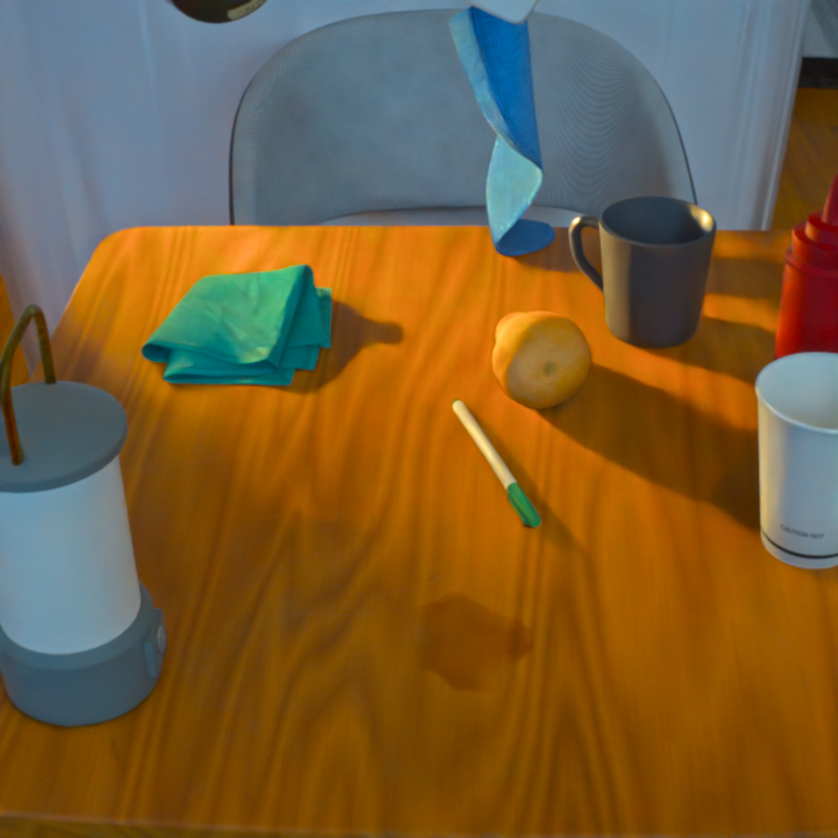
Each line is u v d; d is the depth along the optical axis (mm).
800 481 891
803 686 841
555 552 951
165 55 1847
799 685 841
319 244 1317
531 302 1223
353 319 1205
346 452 1049
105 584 790
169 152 1934
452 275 1264
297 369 1142
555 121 1725
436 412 1089
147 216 2012
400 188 1760
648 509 986
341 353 1161
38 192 2119
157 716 832
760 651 867
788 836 749
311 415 1089
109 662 805
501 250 1287
